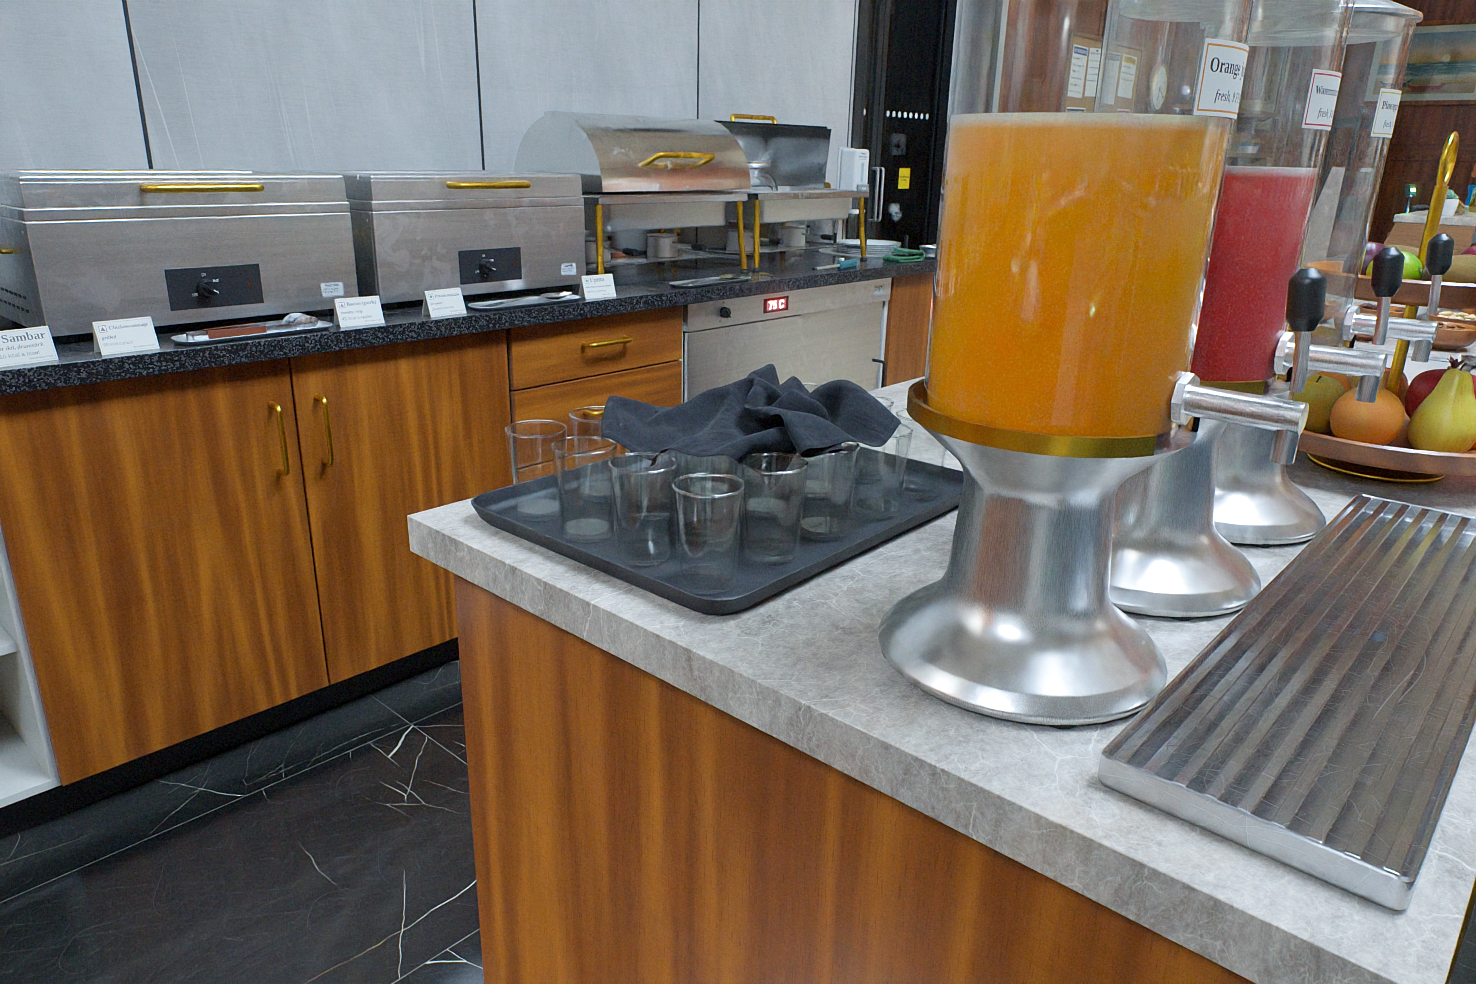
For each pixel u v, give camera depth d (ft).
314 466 6.822
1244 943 1.687
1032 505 2.208
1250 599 2.784
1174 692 2.221
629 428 3.212
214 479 6.343
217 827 6.299
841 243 12.758
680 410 3.302
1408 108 26.380
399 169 9.226
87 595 5.949
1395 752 2.012
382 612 7.494
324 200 6.891
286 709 7.372
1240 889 1.721
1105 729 2.195
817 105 13.388
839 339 11.163
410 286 7.513
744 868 2.715
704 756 2.723
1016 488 2.200
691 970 2.999
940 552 3.154
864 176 14.013
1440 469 3.639
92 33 7.246
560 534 3.201
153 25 7.515
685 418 3.295
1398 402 3.800
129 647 6.198
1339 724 2.108
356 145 8.876
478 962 5.306
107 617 6.061
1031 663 2.233
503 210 7.959
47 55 7.080
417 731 7.378
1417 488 3.895
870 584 2.907
